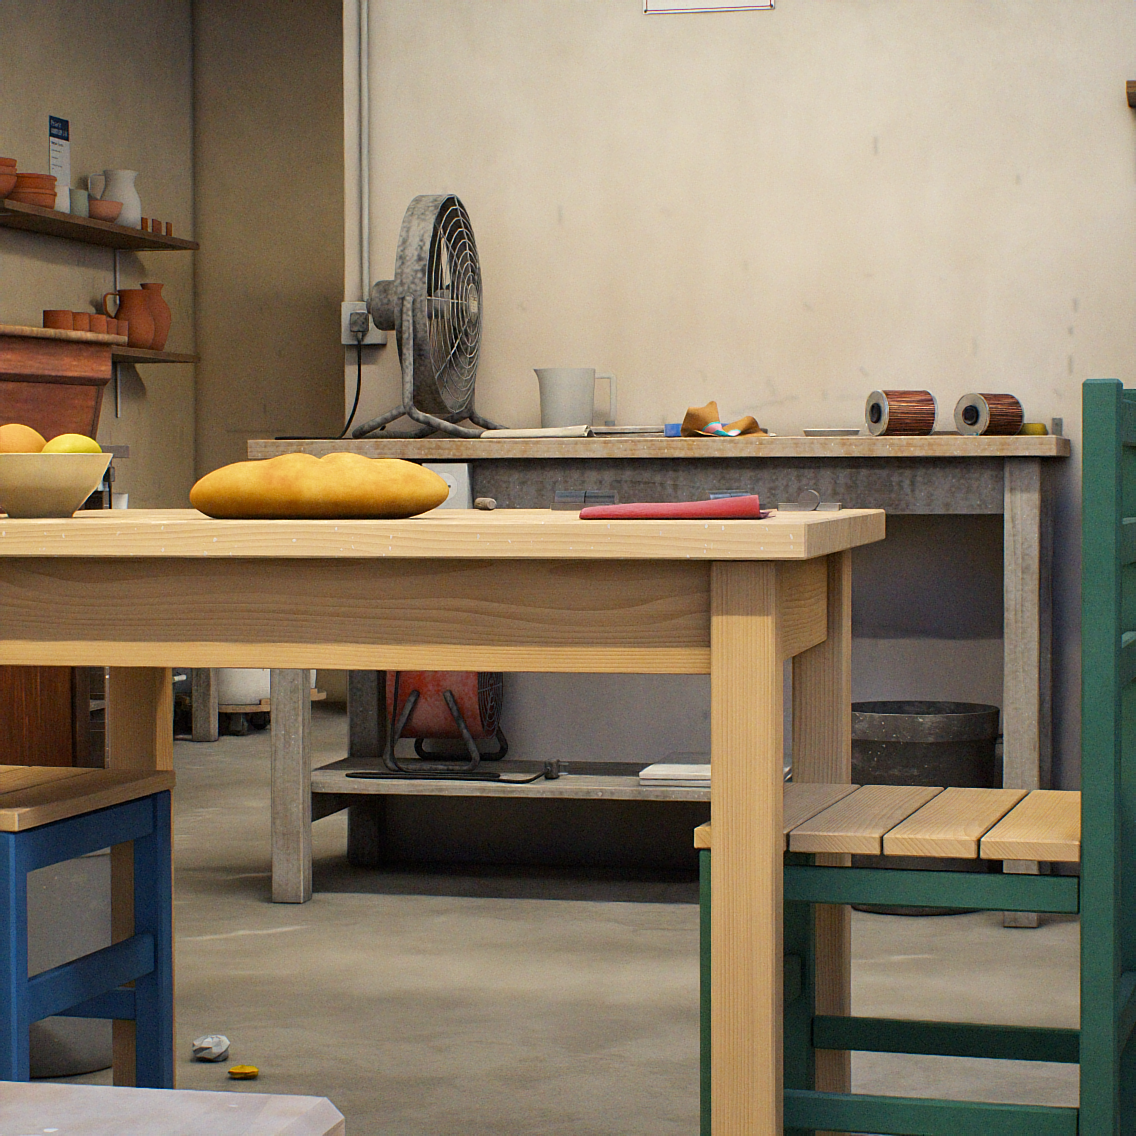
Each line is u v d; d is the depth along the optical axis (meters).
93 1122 0.340
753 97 5.355
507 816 5.519
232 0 9.346
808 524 2.495
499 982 4.253
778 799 2.562
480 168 5.480
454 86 5.486
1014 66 5.242
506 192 5.471
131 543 2.628
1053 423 5.250
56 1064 3.596
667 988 4.200
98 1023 3.627
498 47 5.463
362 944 4.596
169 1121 0.340
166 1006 3.169
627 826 5.465
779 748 2.567
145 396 8.970
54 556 2.648
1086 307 5.230
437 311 5.187
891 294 5.310
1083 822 2.548
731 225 5.374
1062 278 5.238
